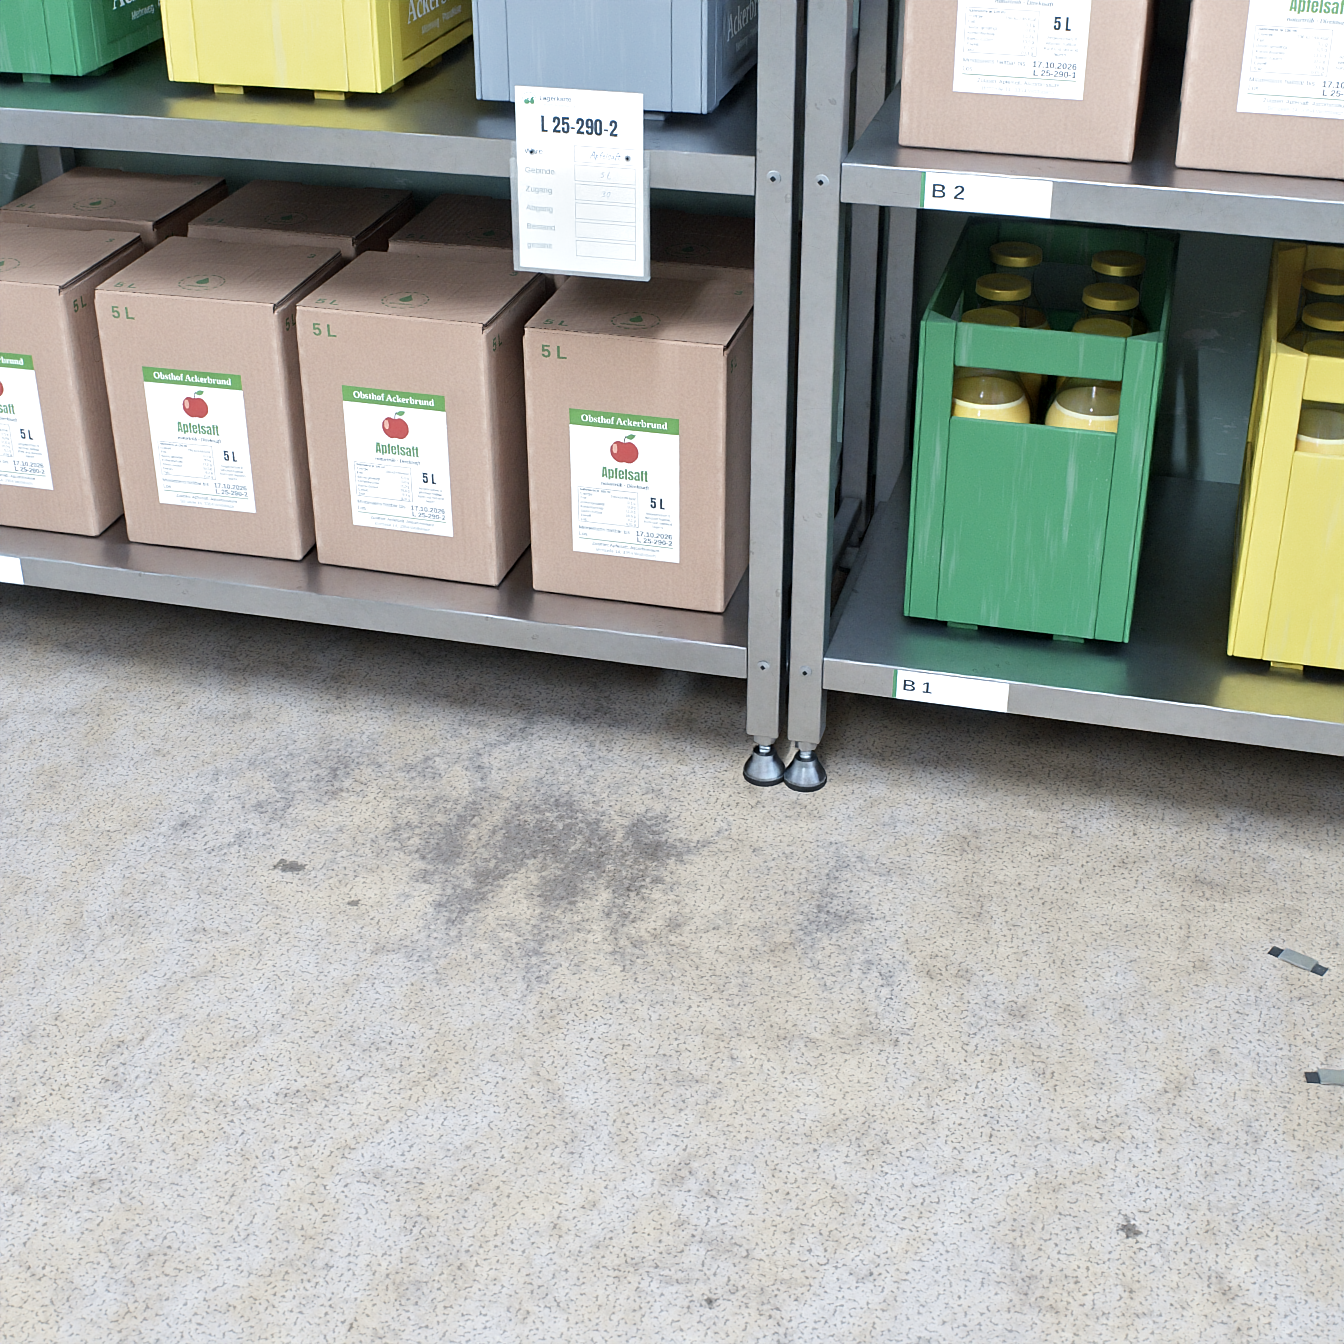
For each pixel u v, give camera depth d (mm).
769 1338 1319
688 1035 1582
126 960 1663
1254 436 1970
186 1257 1380
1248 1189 1433
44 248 1993
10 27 1803
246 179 2268
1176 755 1930
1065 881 1756
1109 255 1903
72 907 1726
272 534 1967
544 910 1722
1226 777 1897
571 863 1781
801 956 1667
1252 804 1857
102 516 2026
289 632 2144
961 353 1721
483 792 1879
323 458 1912
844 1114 1504
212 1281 1362
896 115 1716
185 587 1954
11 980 1640
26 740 1959
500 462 1888
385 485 1907
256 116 1722
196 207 2141
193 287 1890
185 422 1930
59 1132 1487
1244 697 1748
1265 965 1653
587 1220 1411
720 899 1735
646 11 1651
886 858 1787
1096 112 1578
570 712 2002
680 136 1660
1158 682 1770
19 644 2123
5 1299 1346
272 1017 1601
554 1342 1317
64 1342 1315
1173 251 1876
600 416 1815
